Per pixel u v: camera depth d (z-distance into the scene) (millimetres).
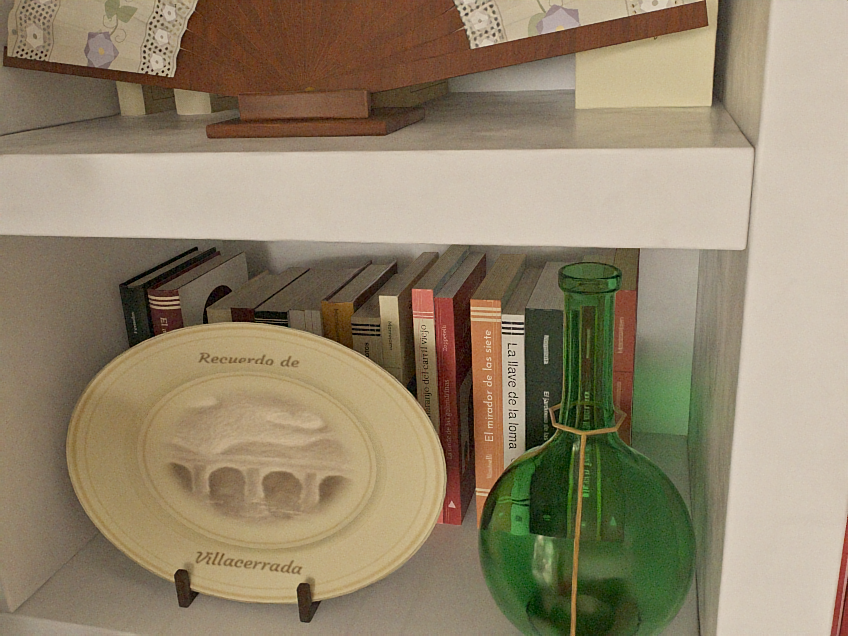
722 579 419
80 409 590
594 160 372
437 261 666
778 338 371
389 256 800
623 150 368
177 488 593
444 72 463
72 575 618
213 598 585
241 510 583
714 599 447
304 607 551
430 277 624
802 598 410
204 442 586
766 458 391
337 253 813
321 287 685
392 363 622
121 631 557
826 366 370
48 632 574
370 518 551
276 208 421
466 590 580
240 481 582
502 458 625
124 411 587
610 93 532
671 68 516
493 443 623
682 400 771
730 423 407
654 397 777
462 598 572
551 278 645
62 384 618
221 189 426
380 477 549
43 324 596
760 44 354
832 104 334
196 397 585
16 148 479
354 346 625
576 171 376
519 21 451
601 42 439
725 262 471
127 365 580
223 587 574
